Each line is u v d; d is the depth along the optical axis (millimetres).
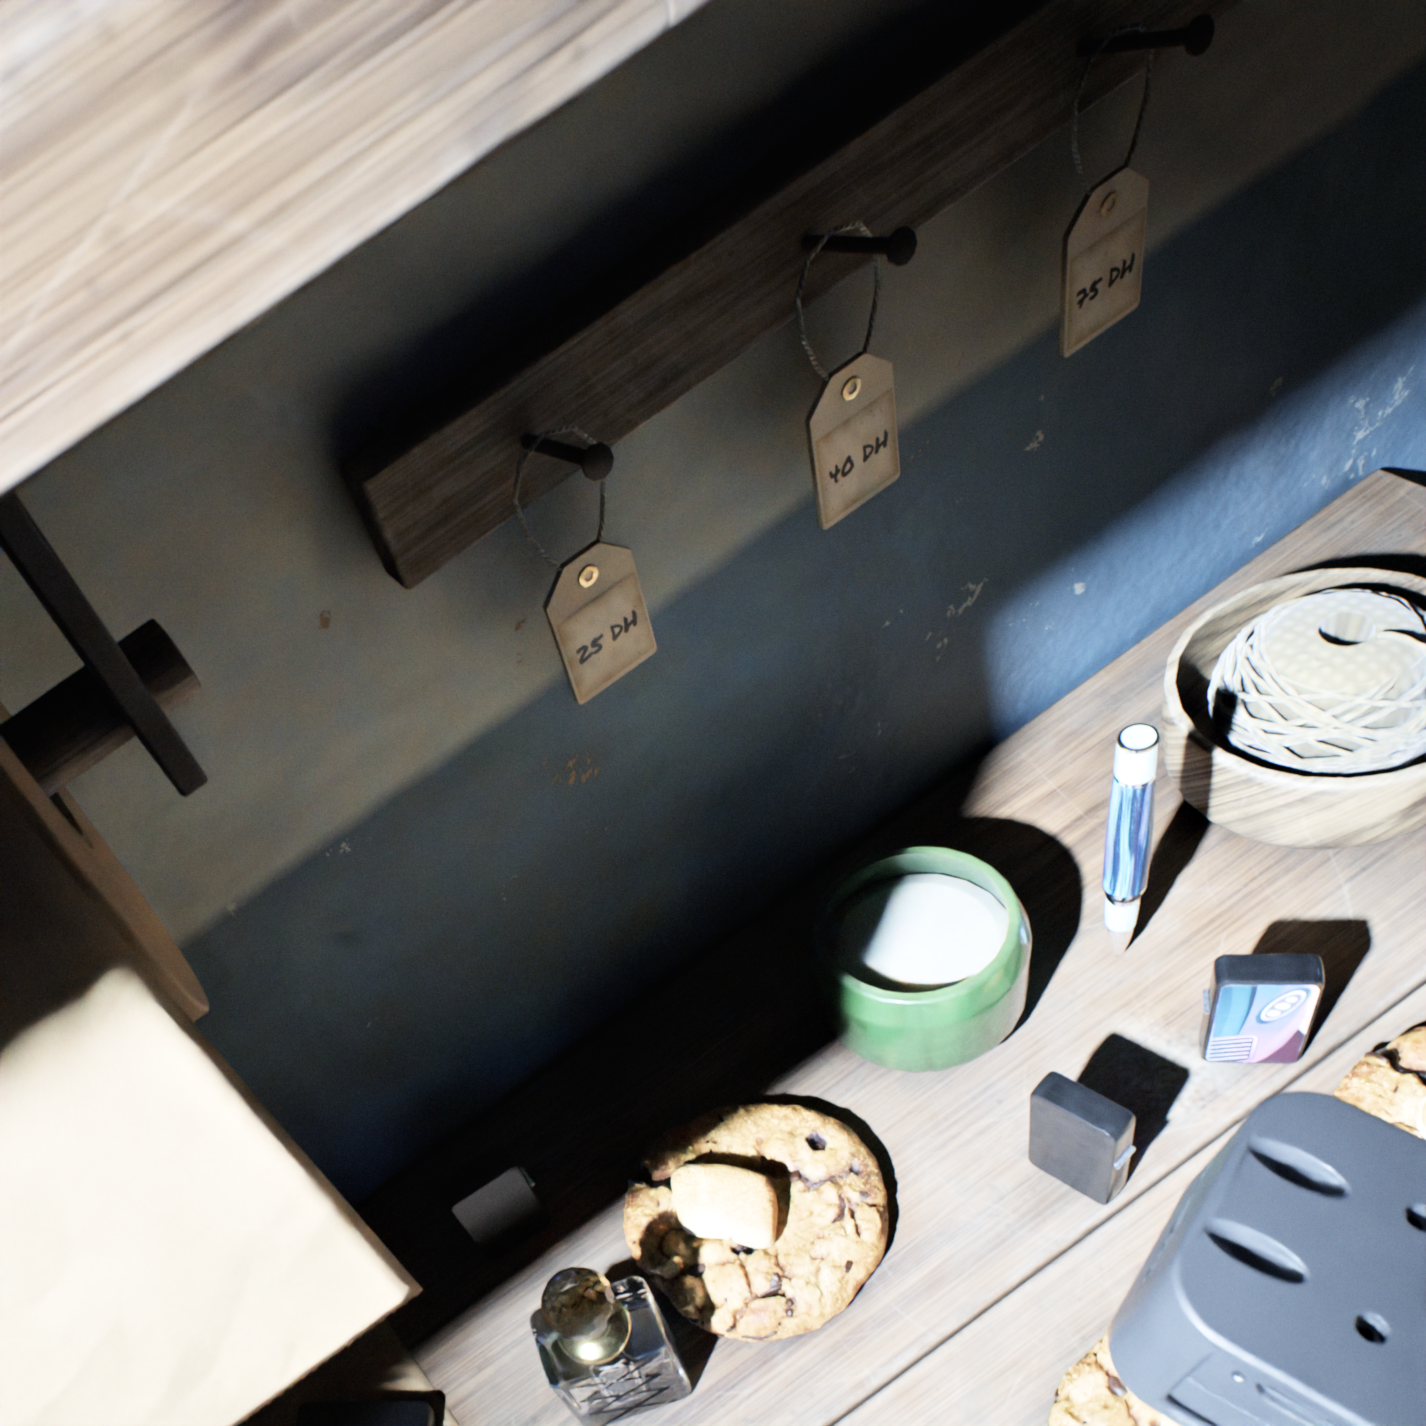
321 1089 566
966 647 589
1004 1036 542
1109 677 634
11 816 201
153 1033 229
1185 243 501
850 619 541
